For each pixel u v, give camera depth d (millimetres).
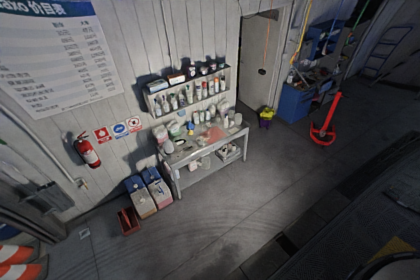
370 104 5064
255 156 3985
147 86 2533
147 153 3283
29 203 2558
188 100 2941
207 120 3438
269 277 2597
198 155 3010
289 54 3916
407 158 3857
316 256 2723
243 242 2875
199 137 3125
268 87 4334
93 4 1948
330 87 4805
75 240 2972
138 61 2441
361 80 5878
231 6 2721
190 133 3186
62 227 3028
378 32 5389
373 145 4097
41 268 2763
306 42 3683
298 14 3480
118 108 2616
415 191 3427
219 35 2857
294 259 2704
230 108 3810
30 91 2041
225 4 2660
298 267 2639
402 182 3500
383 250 2795
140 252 2823
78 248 2895
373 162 3798
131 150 3080
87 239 2972
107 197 3318
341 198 3303
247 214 3161
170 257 2768
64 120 2338
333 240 2858
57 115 2272
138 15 2184
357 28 4235
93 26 2019
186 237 2947
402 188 3456
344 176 3598
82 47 2059
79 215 3197
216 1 2572
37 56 1936
